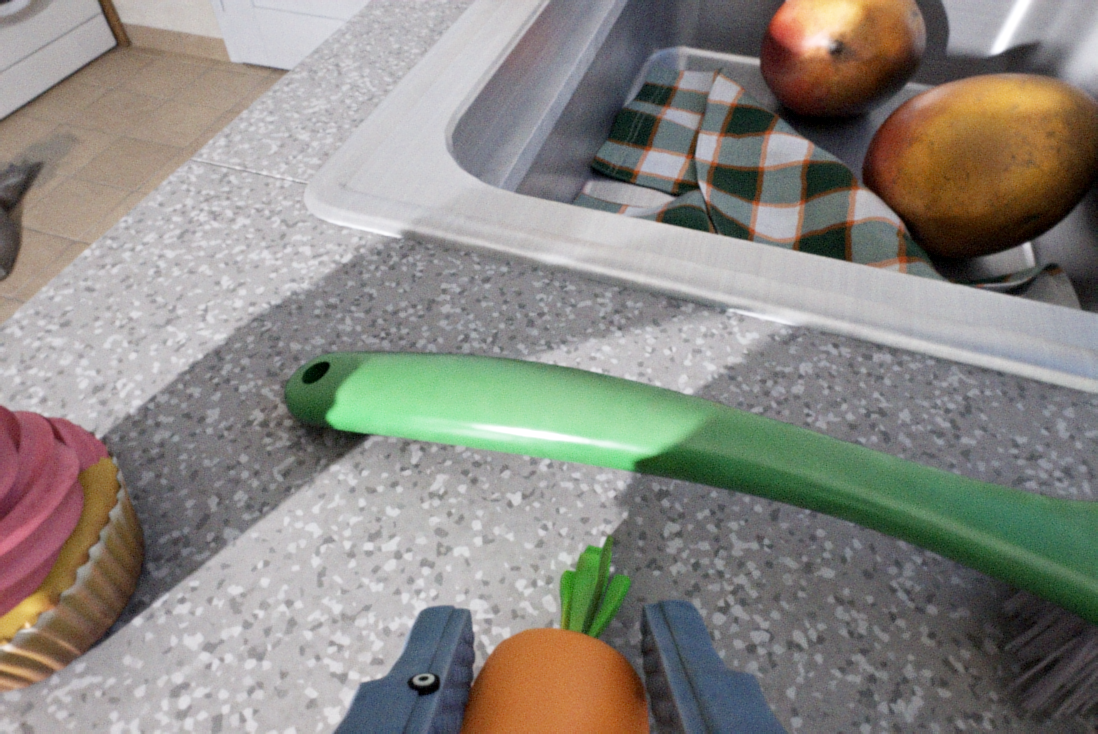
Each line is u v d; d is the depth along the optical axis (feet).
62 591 0.491
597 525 0.631
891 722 0.527
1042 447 0.689
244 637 0.563
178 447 0.680
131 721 0.522
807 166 1.780
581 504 0.644
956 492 0.493
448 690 0.377
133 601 0.581
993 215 1.471
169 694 0.535
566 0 1.448
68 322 0.787
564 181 1.700
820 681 0.545
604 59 1.838
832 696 0.538
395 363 0.639
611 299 0.817
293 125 1.053
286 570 0.600
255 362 0.751
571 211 0.910
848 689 0.542
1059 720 0.528
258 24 6.774
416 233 0.879
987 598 0.589
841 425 0.704
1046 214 1.478
